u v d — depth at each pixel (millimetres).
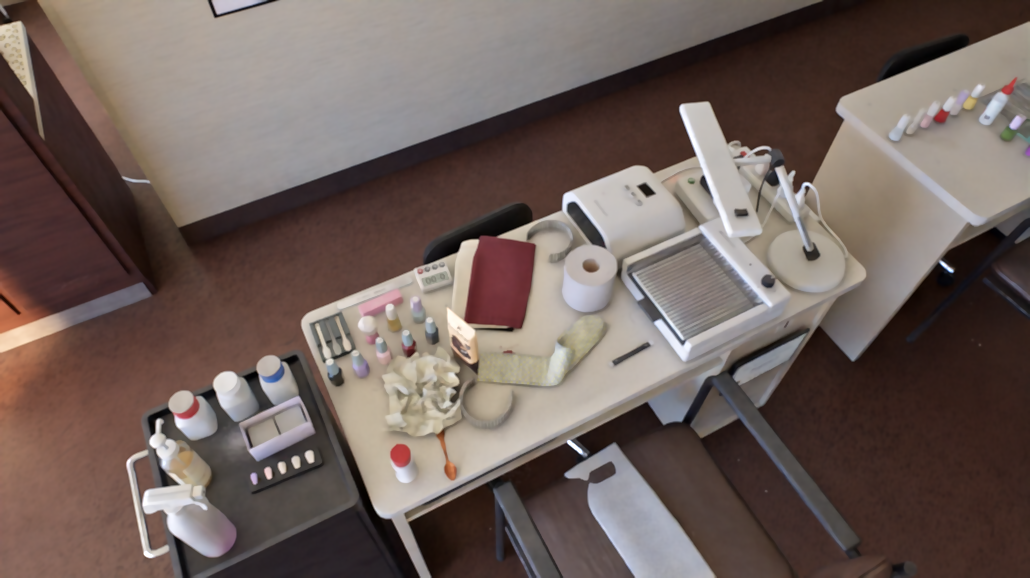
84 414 2213
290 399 1321
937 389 2224
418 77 2541
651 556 1491
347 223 2670
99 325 2411
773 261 1558
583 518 1548
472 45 2548
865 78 3135
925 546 1941
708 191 1627
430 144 2813
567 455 2111
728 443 2127
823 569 1252
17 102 1793
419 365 1413
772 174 1659
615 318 1500
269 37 2158
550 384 1399
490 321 1484
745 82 3130
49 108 2079
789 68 3184
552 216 1673
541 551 1289
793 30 3353
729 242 1510
